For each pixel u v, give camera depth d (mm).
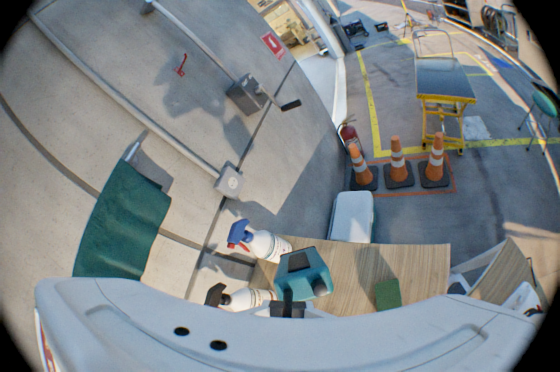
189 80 466
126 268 250
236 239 416
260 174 704
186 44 438
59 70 125
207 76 519
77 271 159
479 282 178
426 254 304
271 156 765
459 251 632
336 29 2695
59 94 151
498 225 442
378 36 2791
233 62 612
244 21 664
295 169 908
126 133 328
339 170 1472
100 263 209
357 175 1360
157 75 378
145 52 331
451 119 1019
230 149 595
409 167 1173
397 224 1061
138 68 326
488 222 523
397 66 1865
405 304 274
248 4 690
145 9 260
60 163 187
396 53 2034
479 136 742
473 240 578
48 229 147
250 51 694
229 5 577
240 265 590
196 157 472
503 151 508
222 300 368
